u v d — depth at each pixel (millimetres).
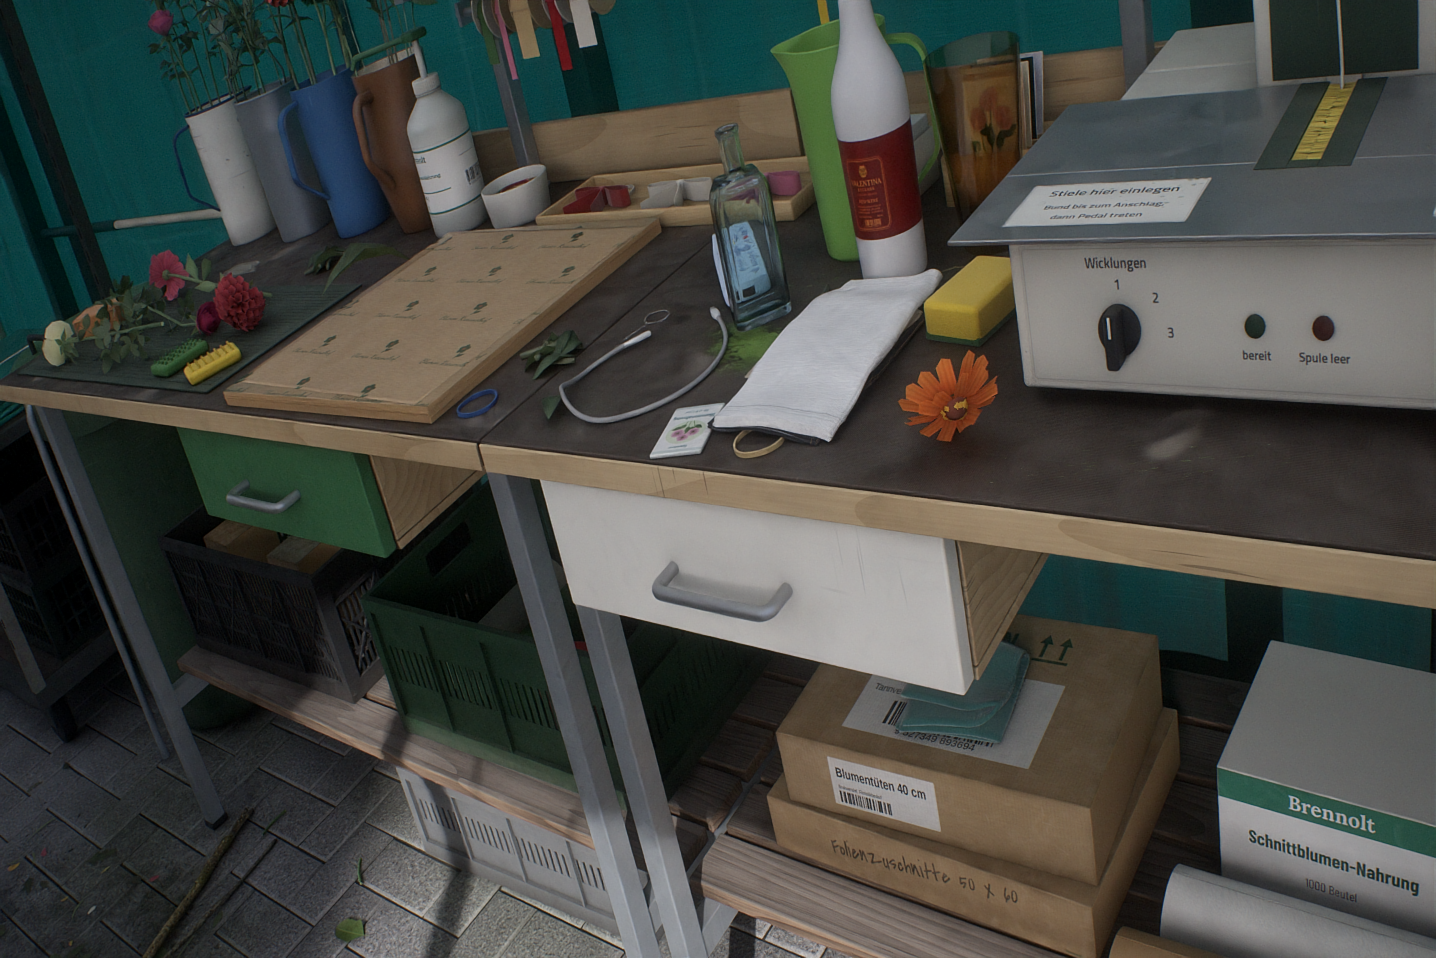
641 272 1581
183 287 2376
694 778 1782
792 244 1493
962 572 996
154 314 2247
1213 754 1515
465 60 2451
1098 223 915
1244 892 1235
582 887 2051
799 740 1514
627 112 1937
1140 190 942
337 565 2175
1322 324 829
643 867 1687
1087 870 1316
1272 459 847
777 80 2032
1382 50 975
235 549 2489
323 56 2806
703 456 1114
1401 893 1178
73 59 3526
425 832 2321
